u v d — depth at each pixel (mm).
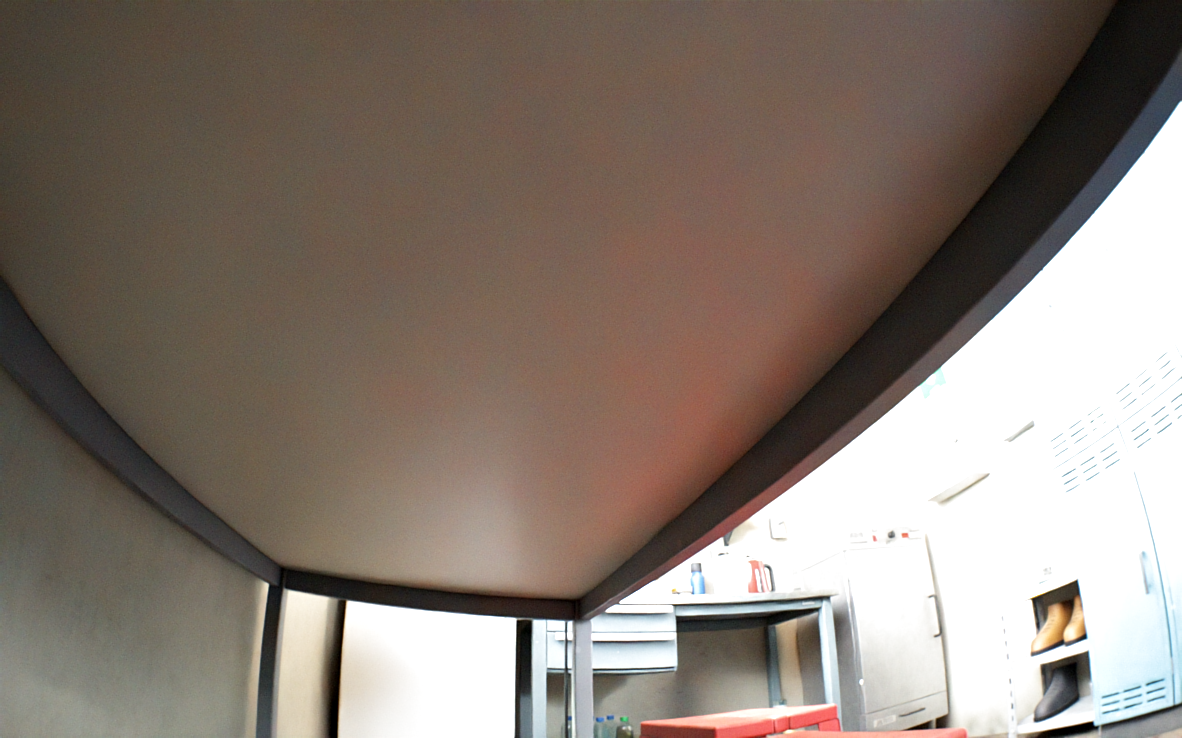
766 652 2260
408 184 213
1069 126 142
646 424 407
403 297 278
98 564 401
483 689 1434
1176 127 647
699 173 214
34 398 274
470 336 310
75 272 222
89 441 351
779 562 2564
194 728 560
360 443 433
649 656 1691
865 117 181
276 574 913
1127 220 923
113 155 162
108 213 192
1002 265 195
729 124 191
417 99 177
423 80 170
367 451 447
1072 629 1133
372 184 211
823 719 721
